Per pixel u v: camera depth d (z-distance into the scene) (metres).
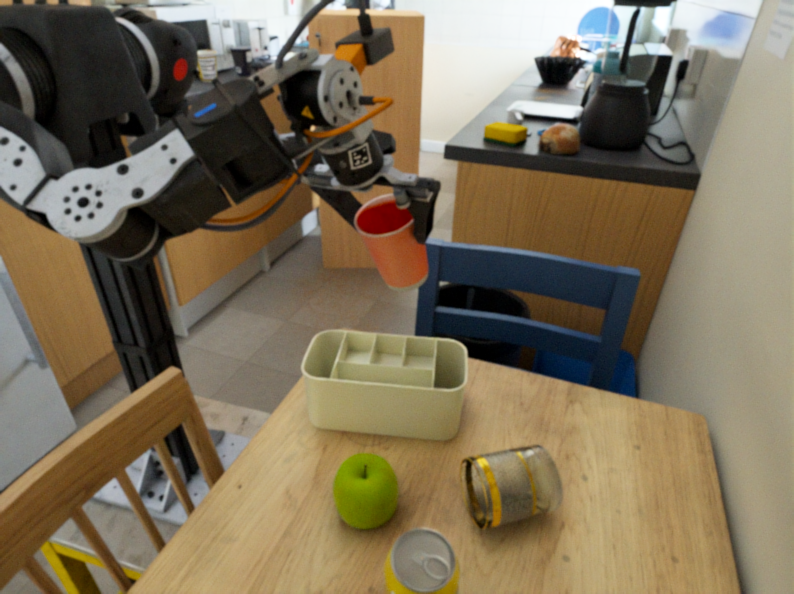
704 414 0.786
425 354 0.737
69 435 1.634
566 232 1.306
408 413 0.660
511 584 0.520
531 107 1.624
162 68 0.675
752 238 0.743
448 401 0.641
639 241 1.251
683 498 0.611
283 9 3.198
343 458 0.654
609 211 1.241
